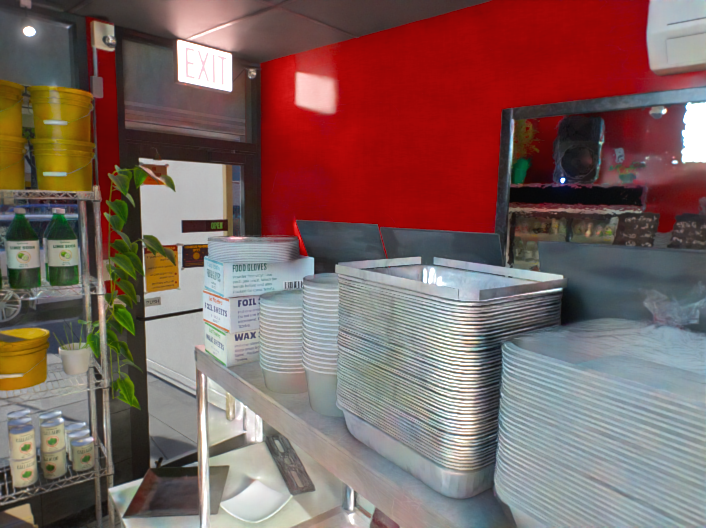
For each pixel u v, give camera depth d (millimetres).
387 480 609
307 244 1171
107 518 2840
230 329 981
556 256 655
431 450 552
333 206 3015
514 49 2198
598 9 1962
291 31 2707
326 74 2961
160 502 1473
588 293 659
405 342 574
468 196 2408
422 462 577
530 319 561
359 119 2822
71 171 2017
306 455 1775
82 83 2556
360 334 649
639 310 632
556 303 593
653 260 588
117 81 2682
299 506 1480
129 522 1393
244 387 928
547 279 632
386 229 906
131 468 2964
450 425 529
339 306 685
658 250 578
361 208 2868
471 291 718
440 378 531
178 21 2586
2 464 2253
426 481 579
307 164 3135
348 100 2864
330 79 2943
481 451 536
